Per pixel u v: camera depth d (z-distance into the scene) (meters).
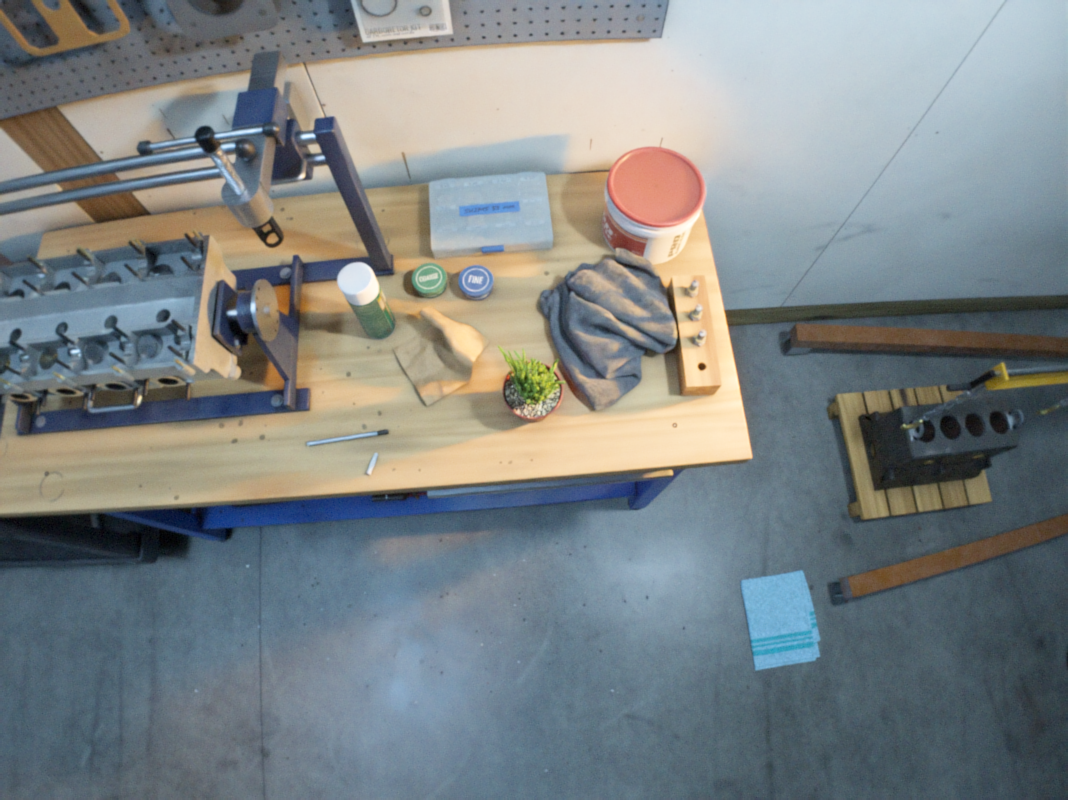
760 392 2.134
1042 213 1.589
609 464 1.123
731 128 1.235
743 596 1.910
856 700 1.823
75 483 1.083
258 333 0.949
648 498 1.789
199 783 1.696
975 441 1.722
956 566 1.786
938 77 1.103
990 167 1.385
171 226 1.261
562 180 1.311
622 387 1.152
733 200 1.480
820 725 1.799
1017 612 1.909
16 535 1.214
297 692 1.797
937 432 1.728
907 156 1.342
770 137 1.267
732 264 1.781
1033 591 1.932
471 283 1.196
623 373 1.155
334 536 1.948
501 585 1.916
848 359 2.182
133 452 1.106
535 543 1.959
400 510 1.782
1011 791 1.725
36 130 0.994
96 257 0.939
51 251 1.241
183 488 1.088
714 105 1.169
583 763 1.758
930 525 2.000
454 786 1.729
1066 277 1.997
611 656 1.857
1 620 1.813
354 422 1.135
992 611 1.911
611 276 1.198
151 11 0.806
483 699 1.810
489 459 1.120
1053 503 2.030
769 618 1.886
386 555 1.935
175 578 1.888
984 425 1.744
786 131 1.251
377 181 1.298
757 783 1.745
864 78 1.108
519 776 1.743
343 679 1.814
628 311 1.160
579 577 1.929
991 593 1.930
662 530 1.980
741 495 2.021
